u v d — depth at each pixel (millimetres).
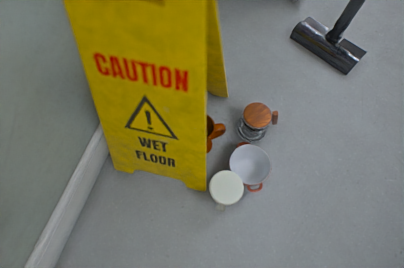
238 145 744
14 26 399
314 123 861
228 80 931
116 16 362
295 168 795
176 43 375
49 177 581
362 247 703
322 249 700
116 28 378
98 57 432
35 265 597
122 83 469
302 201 753
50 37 474
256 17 1066
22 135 473
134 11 349
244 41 1010
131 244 701
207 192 762
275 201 753
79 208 723
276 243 705
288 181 778
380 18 1071
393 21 1064
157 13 344
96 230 715
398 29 1045
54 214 628
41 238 606
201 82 423
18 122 456
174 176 723
